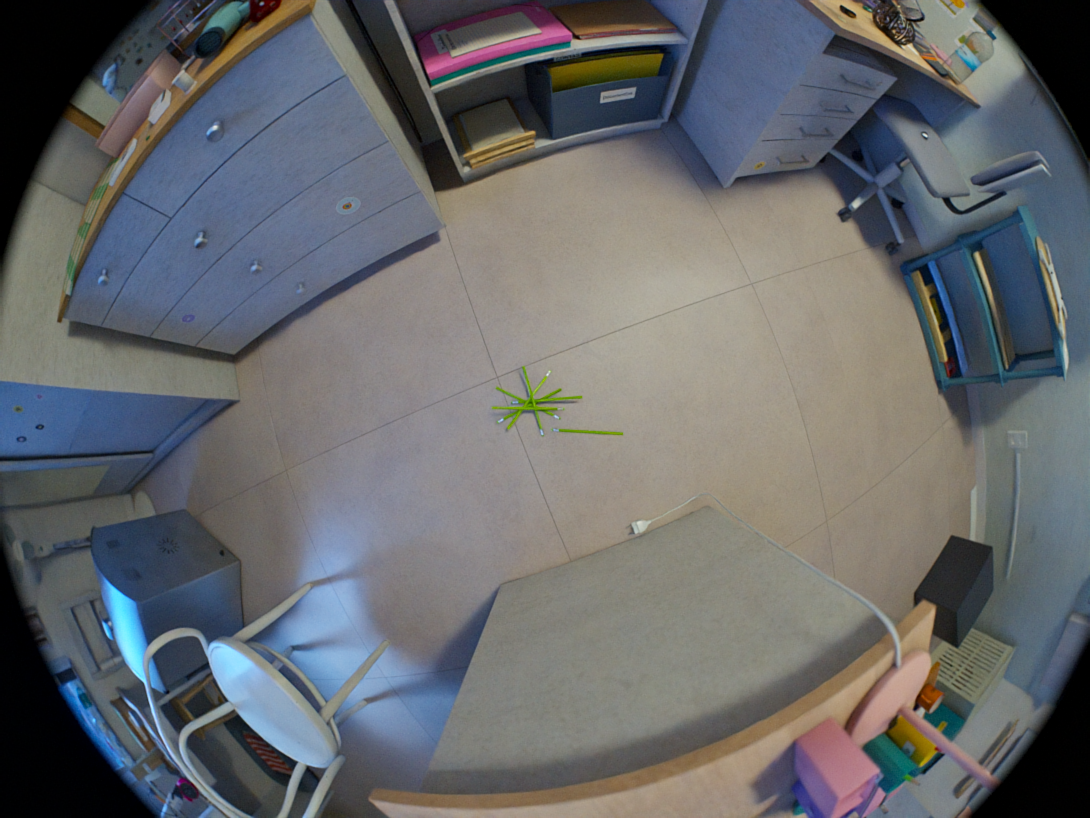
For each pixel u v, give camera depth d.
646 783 0.196
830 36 0.291
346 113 0.403
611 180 0.978
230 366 0.943
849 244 0.966
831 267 0.963
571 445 0.952
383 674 0.931
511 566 0.942
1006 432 0.704
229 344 0.833
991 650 0.506
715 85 0.701
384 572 0.944
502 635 0.642
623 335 0.961
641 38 0.565
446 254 0.974
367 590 0.942
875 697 0.178
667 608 0.546
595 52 0.643
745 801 0.189
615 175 0.978
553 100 0.735
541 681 0.457
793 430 0.947
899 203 0.934
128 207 0.210
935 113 0.476
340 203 0.615
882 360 0.950
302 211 0.569
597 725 0.329
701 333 0.959
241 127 0.289
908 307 0.956
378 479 0.954
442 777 0.267
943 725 0.445
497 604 0.804
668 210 0.973
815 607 0.364
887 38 0.237
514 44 0.518
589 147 0.983
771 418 0.949
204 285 0.548
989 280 0.562
